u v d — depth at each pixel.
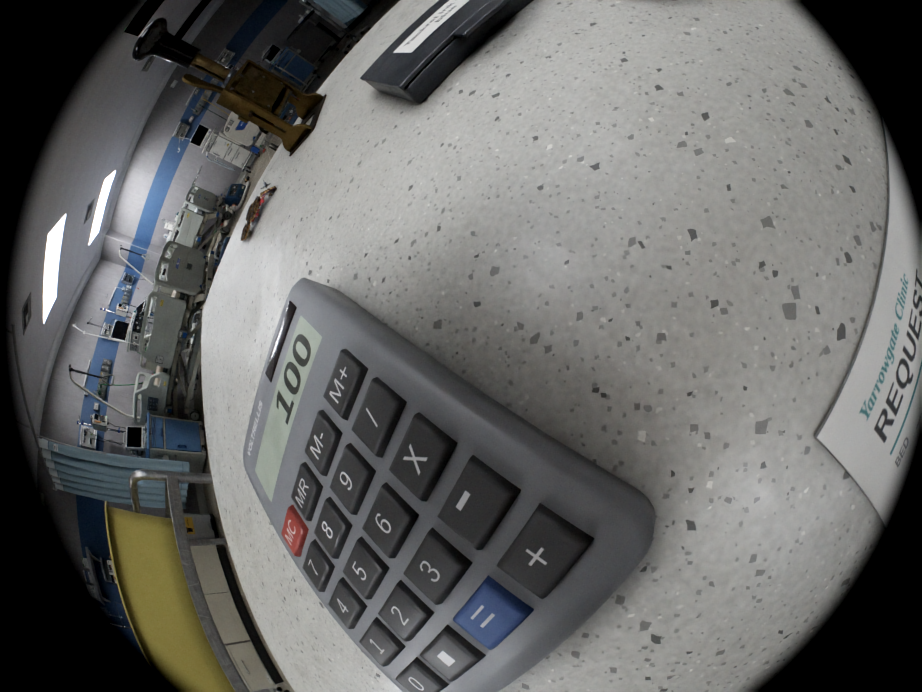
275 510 0.102
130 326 2.805
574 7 0.096
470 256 0.095
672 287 0.061
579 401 0.068
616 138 0.075
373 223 0.131
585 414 0.066
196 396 3.481
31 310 1.018
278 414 0.109
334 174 0.173
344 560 0.078
